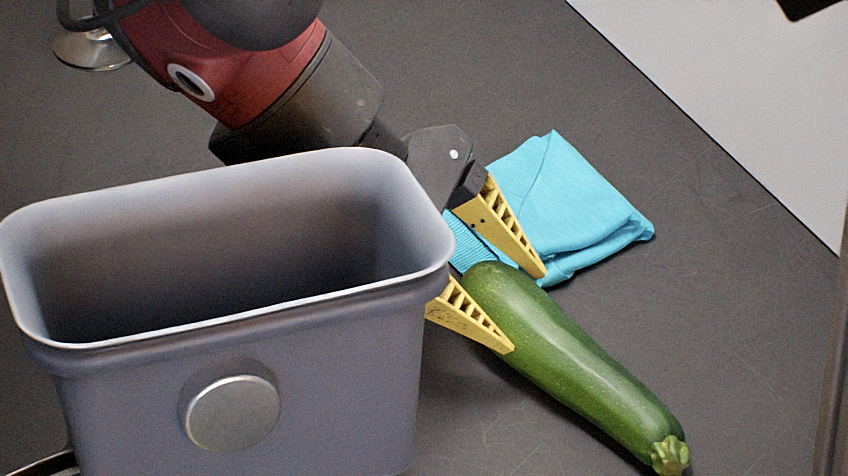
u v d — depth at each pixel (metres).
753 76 1.307
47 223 0.963
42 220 0.963
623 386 1.146
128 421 0.914
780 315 1.243
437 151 1.172
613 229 1.286
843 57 1.200
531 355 1.173
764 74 1.293
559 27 1.504
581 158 1.342
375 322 0.928
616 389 1.145
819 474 0.798
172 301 0.998
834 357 0.755
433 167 1.165
